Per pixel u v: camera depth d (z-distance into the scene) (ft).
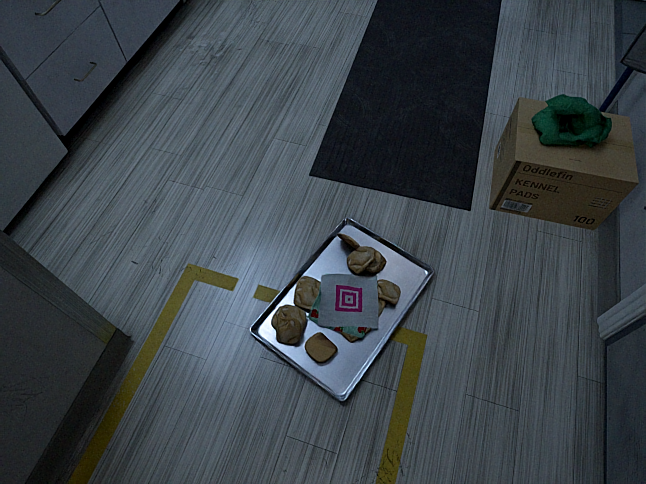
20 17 4.602
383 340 4.512
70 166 5.747
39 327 3.304
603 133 4.649
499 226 5.231
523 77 6.568
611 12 7.378
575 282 4.853
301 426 4.118
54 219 5.324
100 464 3.967
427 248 5.084
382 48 6.915
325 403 4.221
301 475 3.911
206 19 7.353
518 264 4.971
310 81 6.554
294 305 4.733
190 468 3.946
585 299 4.749
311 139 5.961
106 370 4.270
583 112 4.441
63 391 3.764
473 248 5.080
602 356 4.434
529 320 4.633
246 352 4.479
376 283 4.754
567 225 5.232
